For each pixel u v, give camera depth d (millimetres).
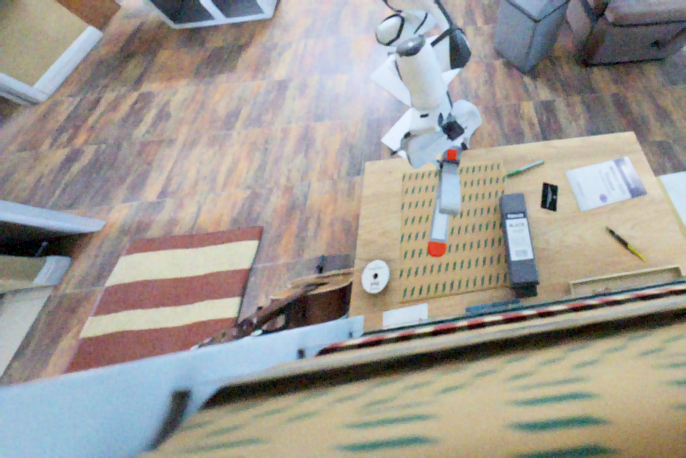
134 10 2814
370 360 243
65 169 1917
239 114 2176
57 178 1882
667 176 1448
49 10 2290
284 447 167
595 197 1043
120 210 1778
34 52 2188
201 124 2123
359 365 239
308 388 220
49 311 1495
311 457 162
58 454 155
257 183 1886
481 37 2683
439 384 210
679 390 179
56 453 154
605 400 177
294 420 194
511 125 2161
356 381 222
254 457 164
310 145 2043
